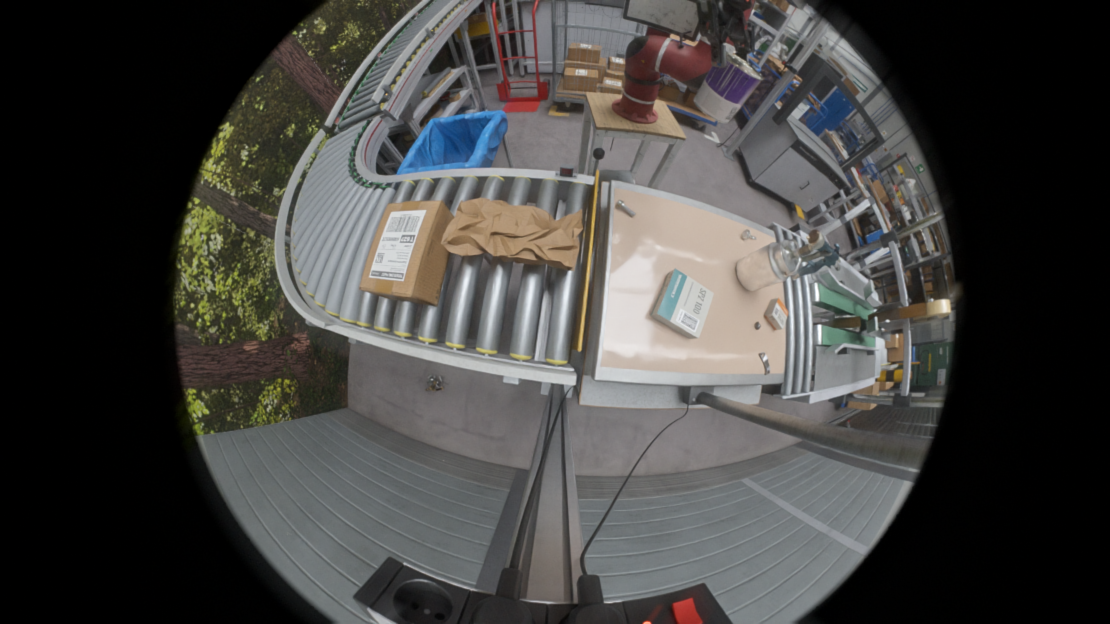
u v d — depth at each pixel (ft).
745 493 2.423
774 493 2.080
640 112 2.089
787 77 1.634
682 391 1.709
